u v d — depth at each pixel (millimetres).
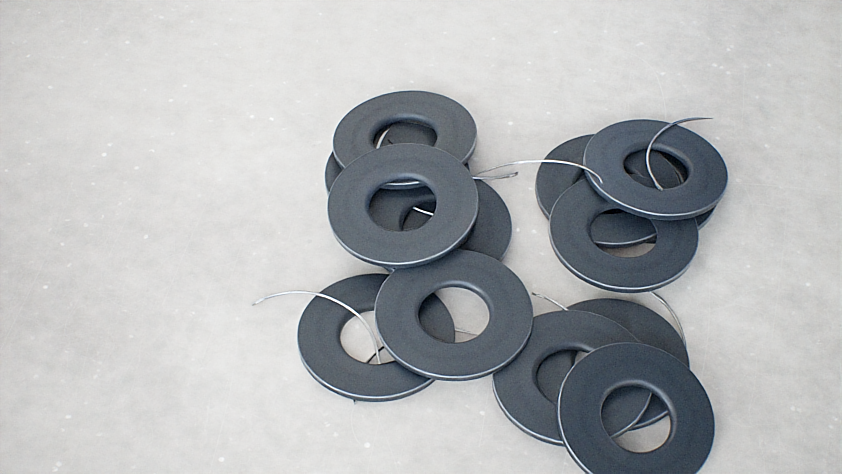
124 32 843
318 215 766
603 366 692
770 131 808
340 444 686
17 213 763
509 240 751
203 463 678
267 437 687
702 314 734
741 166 792
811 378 712
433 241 733
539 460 683
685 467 676
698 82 828
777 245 761
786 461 684
